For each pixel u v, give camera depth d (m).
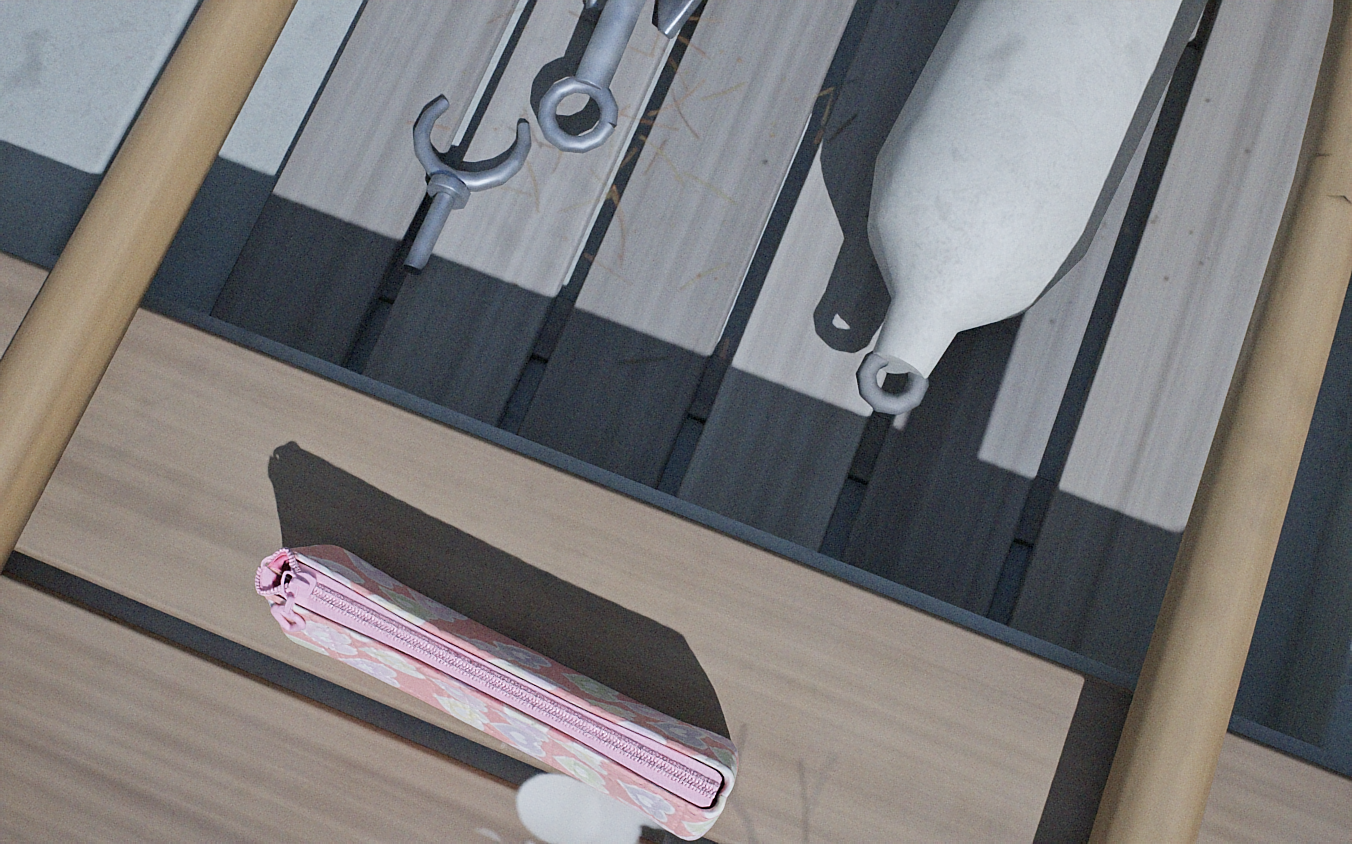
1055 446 0.845
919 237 0.751
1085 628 0.794
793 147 0.873
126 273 0.639
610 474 0.668
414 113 0.881
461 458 0.648
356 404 0.656
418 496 0.644
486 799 0.610
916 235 0.752
